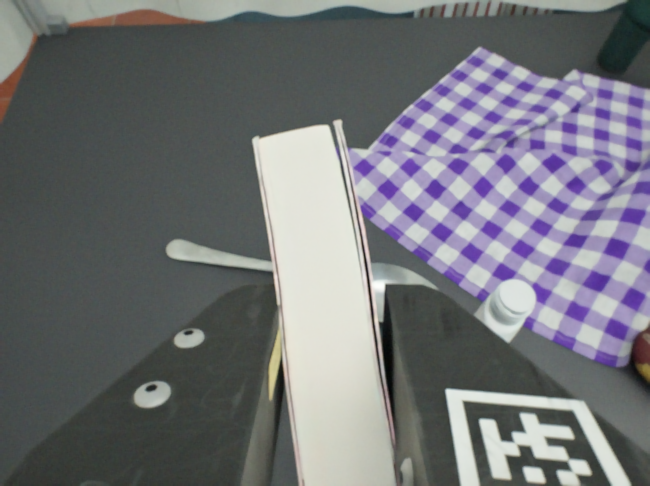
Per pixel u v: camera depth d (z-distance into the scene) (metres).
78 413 0.080
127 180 0.509
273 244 0.121
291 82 0.586
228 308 0.113
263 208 0.490
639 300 0.431
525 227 0.476
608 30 0.636
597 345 0.414
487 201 0.491
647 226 0.431
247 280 0.448
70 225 0.480
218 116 0.557
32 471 0.069
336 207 0.120
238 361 0.093
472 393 0.083
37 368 0.406
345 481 0.101
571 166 0.493
